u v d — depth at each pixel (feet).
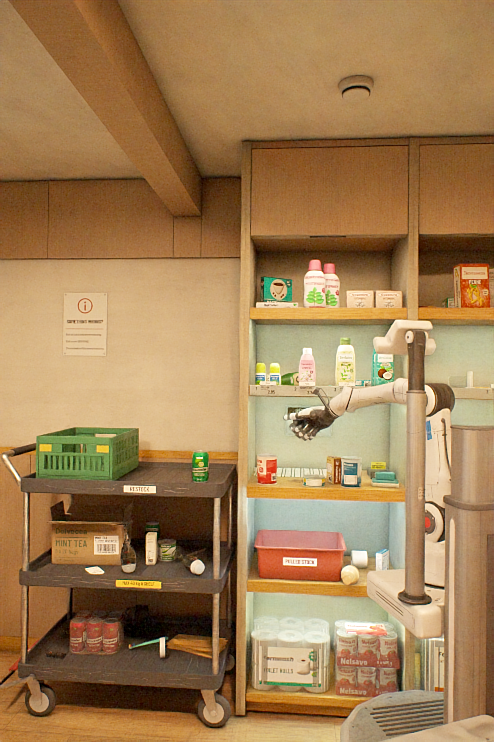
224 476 8.001
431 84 5.985
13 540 9.098
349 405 6.878
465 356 8.483
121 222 8.955
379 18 4.894
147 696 7.854
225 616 8.798
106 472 7.328
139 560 7.964
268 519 8.710
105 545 7.737
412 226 7.246
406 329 5.210
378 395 6.374
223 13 4.849
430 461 5.681
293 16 4.879
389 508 8.506
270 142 7.436
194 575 7.391
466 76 5.819
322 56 5.484
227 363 8.852
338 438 8.631
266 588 7.375
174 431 8.913
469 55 5.440
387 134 7.230
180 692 7.962
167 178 7.187
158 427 8.935
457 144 7.260
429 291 8.537
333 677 7.791
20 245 9.092
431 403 5.632
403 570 5.946
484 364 8.459
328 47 5.333
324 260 8.674
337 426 8.634
